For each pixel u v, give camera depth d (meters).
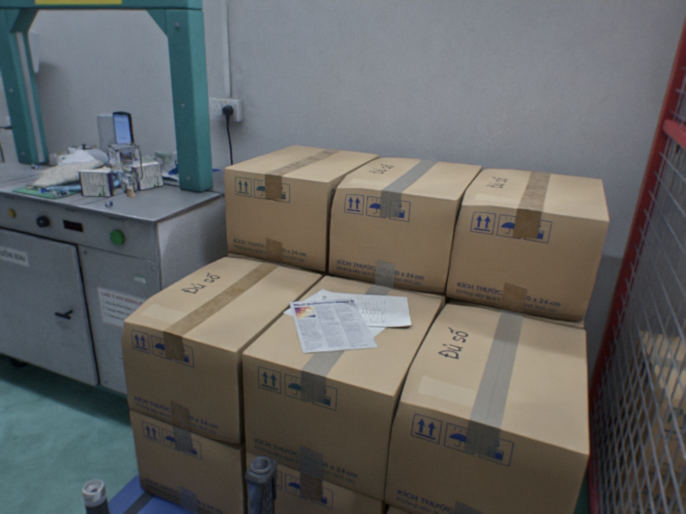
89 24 1.977
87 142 2.184
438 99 1.544
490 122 1.506
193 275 1.294
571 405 0.858
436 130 1.577
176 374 1.071
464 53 1.473
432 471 0.884
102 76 2.035
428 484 0.896
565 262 1.079
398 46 1.541
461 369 0.949
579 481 0.774
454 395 0.875
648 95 1.329
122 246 1.406
